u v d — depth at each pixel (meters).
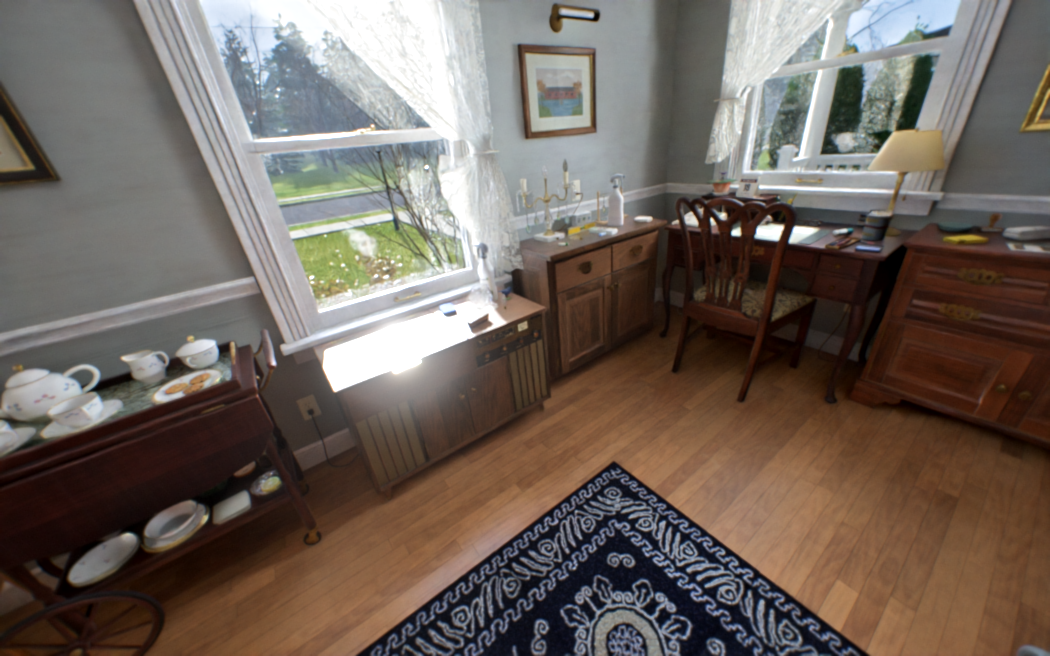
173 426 1.002
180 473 1.042
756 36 1.927
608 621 1.112
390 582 1.271
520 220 2.056
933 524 1.288
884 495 1.399
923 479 1.444
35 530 0.900
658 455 1.661
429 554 1.347
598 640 1.072
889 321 1.652
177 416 1.014
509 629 1.115
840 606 1.099
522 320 1.656
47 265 1.115
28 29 0.974
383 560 1.342
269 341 1.275
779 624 1.069
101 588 1.052
